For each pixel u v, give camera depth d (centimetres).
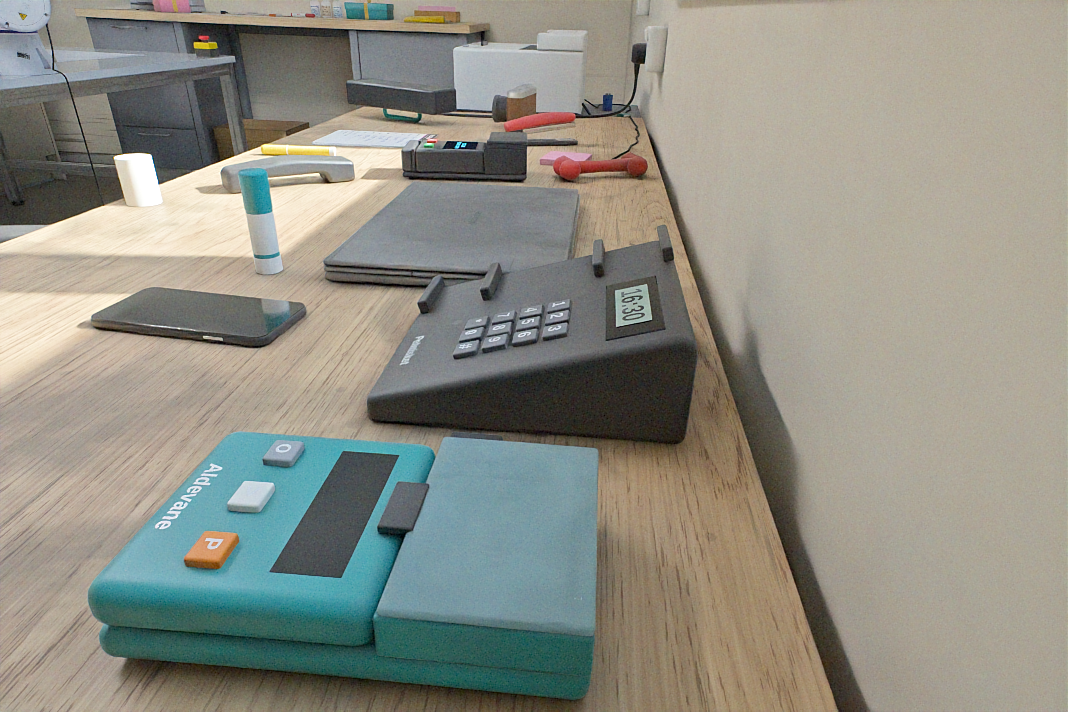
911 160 27.2
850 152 33.7
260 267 64.9
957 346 22.9
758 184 52.0
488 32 368.6
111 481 36.9
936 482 23.7
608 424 40.5
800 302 39.8
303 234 77.0
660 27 138.0
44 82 208.3
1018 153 20.4
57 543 32.7
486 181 102.9
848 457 31.3
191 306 55.8
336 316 56.9
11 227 98.8
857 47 33.8
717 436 42.0
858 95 33.2
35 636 28.0
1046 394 18.5
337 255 63.6
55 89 213.7
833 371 33.9
